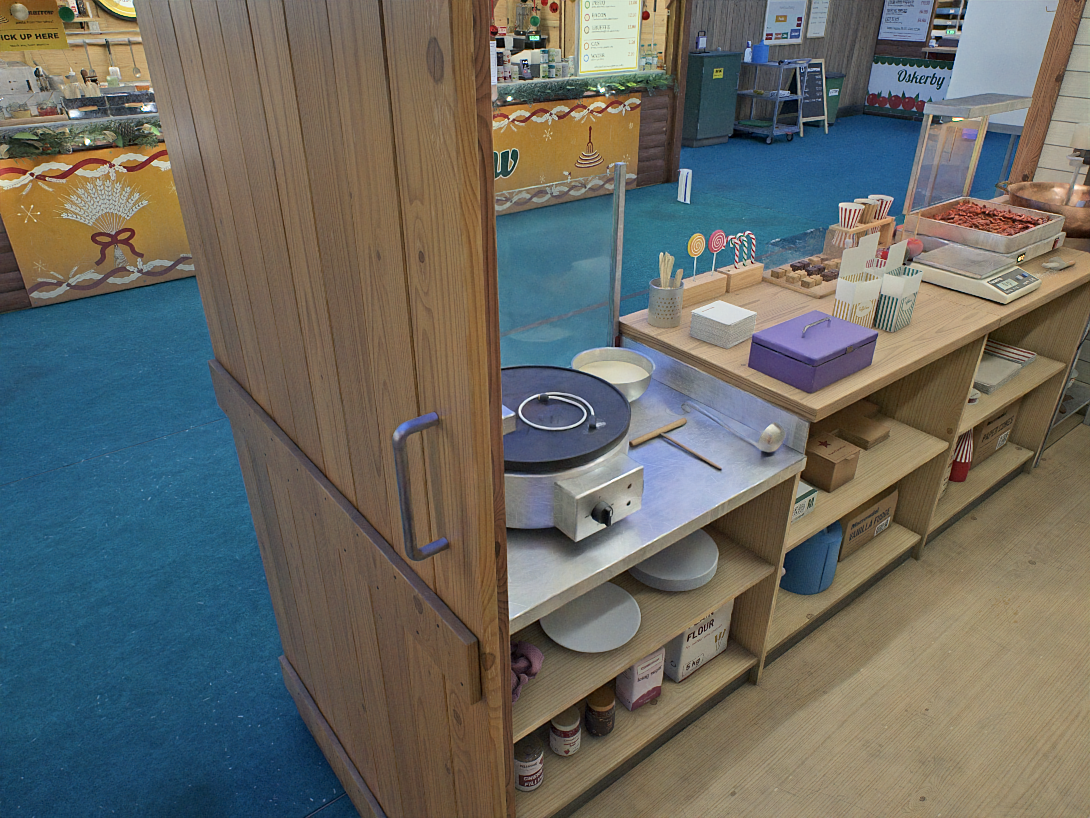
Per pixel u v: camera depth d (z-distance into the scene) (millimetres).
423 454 831
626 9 6468
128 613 2333
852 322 1968
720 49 8977
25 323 4322
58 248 4470
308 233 902
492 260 792
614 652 1654
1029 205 2862
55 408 3458
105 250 4626
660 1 6885
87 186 4441
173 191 4734
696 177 7610
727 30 9023
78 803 1791
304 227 907
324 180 819
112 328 4261
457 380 713
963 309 2166
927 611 2346
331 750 1698
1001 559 2559
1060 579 2473
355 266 822
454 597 883
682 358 1939
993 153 8746
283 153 889
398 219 707
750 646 2066
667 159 7280
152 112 4594
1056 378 2822
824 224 6130
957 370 2248
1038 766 1880
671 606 1777
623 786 1833
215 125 1065
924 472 2433
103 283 4689
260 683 2101
